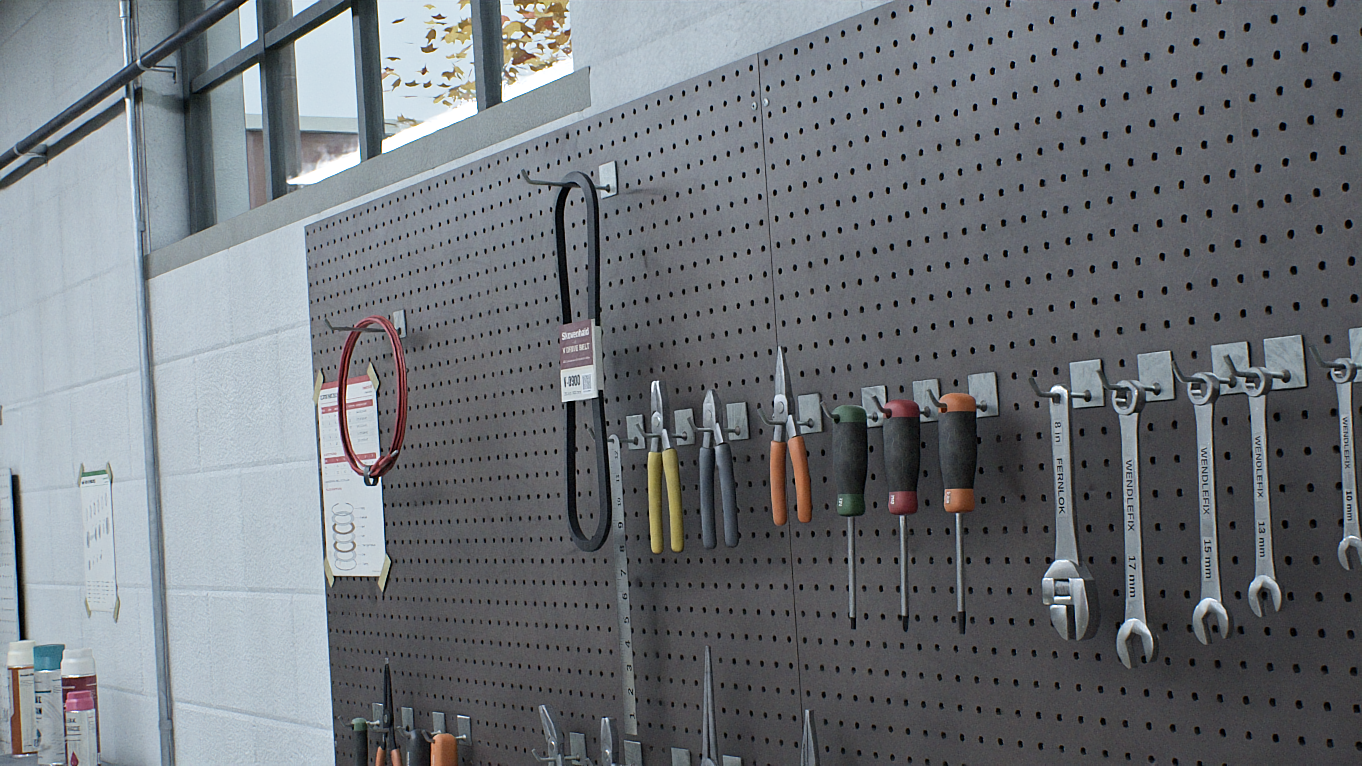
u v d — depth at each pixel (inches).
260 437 130.18
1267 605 58.26
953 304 69.72
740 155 80.59
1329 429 56.15
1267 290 57.87
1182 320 60.69
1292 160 56.94
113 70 154.61
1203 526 58.24
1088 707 64.70
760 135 79.35
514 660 98.90
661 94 85.52
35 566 179.48
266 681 130.72
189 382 141.80
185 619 144.35
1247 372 56.45
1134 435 60.66
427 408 106.48
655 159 86.11
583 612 92.82
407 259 107.99
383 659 112.51
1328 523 56.29
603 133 89.79
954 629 70.26
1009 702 67.94
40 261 174.57
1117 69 62.65
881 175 72.90
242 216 131.58
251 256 130.44
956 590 70.10
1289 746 57.74
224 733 138.00
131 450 154.11
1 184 185.21
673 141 84.83
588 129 90.99
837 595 76.03
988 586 68.65
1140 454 62.37
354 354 114.55
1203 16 59.58
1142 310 62.09
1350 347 55.45
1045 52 65.38
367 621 114.25
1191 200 60.23
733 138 80.97
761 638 80.71
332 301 117.04
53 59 168.89
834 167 75.29
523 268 96.71
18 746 169.08
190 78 149.67
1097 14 63.31
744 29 81.48
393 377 110.06
